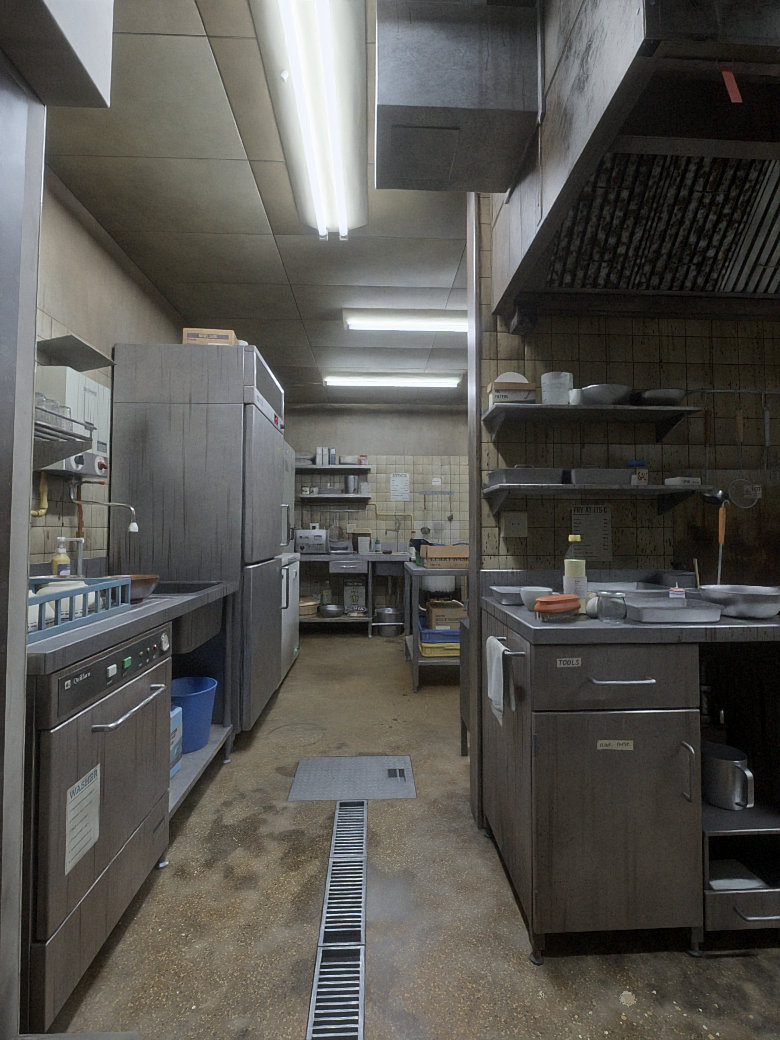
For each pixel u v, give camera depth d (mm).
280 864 1479
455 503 5230
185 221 2140
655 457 1740
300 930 1232
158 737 1371
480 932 1226
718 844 1398
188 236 2250
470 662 1785
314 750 2254
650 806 1138
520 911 1295
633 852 1132
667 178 1458
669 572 1604
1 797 794
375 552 5077
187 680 2071
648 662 1152
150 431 2238
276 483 2798
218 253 2390
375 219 2129
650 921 1127
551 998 1049
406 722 2587
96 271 2130
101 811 1079
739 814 1228
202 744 1917
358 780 1983
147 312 2620
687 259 1602
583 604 1295
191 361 2259
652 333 1759
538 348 1738
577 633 1137
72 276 1959
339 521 5169
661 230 1547
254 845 1568
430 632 3163
